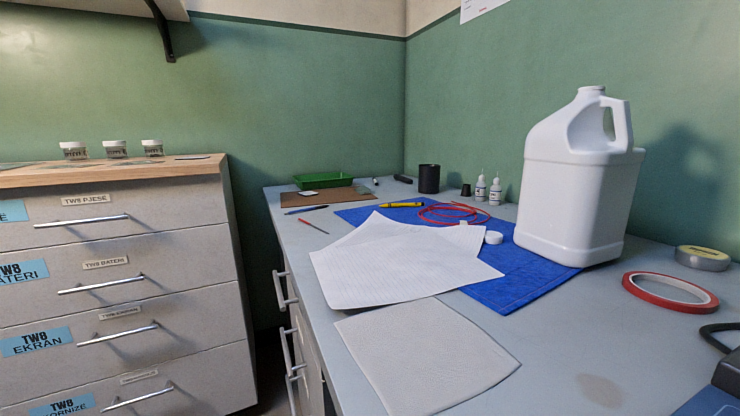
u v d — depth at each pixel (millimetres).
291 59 1134
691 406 234
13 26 820
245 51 1065
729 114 469
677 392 251
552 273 449
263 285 1311
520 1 777
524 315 357
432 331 331
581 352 297
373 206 852
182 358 868
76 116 919
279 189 1146
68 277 707
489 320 349
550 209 473
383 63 1291
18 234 651
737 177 470
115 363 797
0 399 710
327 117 1247
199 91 1037
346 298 397
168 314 822
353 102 1278
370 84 1290
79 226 692
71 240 693
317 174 1268
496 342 313
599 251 454
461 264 481
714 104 483
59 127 909
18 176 614
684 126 519
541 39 737
